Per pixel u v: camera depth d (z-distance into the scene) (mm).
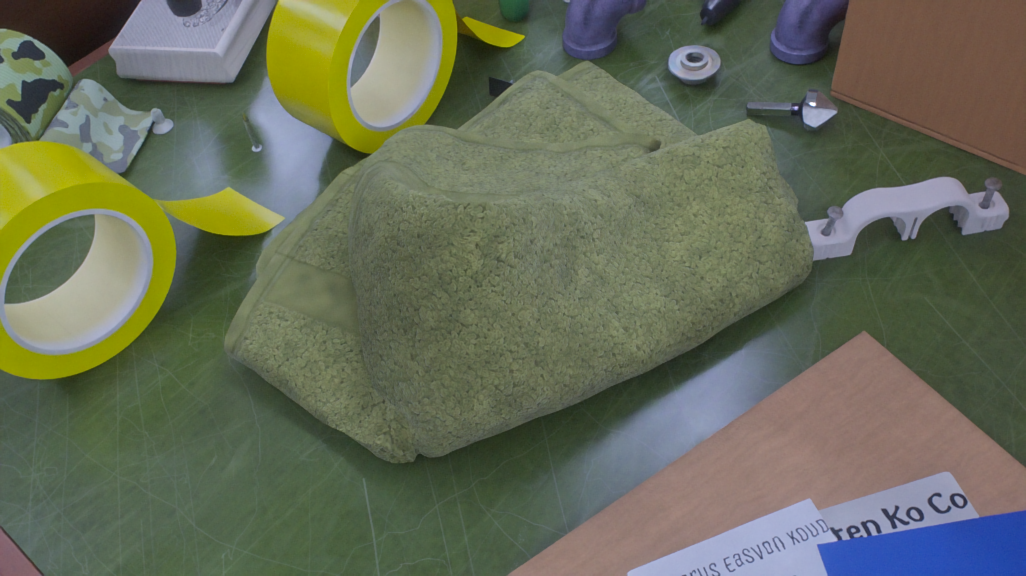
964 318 406
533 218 359
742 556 346
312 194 491
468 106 522
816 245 425
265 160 511
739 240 404
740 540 350
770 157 419
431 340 354
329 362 399
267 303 417
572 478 378
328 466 392
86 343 422
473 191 417
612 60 534
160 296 443
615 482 375
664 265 398
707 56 508
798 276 411
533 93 489
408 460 380
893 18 444
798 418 379
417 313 353
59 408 423
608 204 390
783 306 419
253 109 538
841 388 386
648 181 411
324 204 442
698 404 393
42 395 429
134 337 442
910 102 468
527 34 556
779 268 404
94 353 428
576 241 376
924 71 451
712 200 410
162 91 556
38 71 509
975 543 341
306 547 371
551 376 366
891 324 408
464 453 390
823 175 465
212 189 501
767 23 541
